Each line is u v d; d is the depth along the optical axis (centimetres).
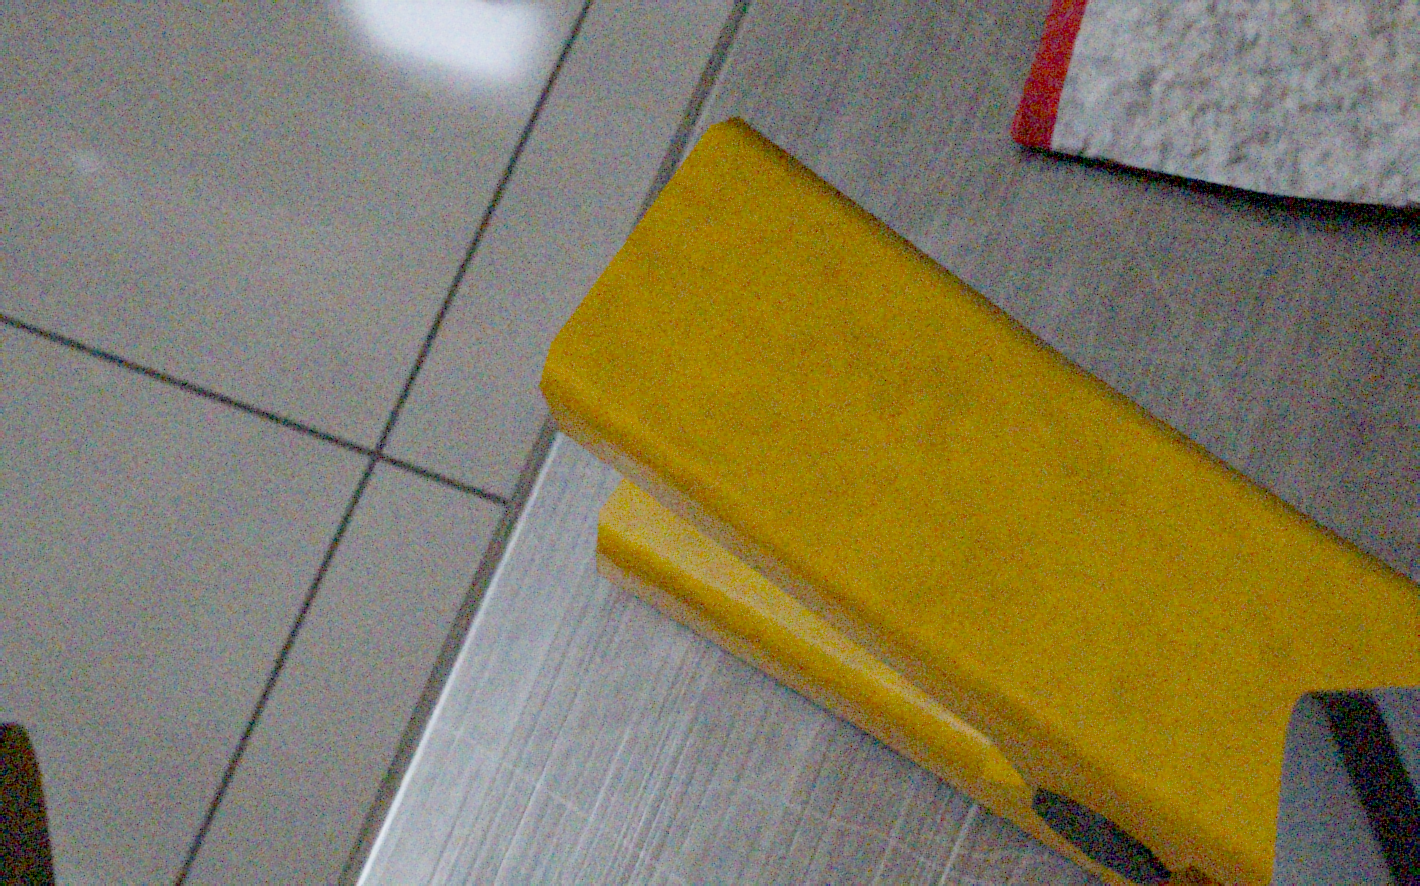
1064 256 33.5
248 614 127.9
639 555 31.2
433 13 136.7
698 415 26.7
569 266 131.6
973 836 31.4
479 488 128.6
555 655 32.6
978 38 34.5
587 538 33.0
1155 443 27.1
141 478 130.6
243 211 134.4
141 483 130.6
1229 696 26.5
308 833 124.3
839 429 26.9
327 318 132.1
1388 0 32.6
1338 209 33.3
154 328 133.0
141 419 131.6
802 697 32.1
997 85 34.3
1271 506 27.1
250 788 125.3
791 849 31.6
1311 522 27.2
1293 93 32.8
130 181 135.7
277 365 131.7
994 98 34.2
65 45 138.6
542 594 32.9
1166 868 28.0
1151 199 33.6
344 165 134.6
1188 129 33.1
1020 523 26.9
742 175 27.1
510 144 133.9
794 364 26.9
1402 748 8.7
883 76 34.5
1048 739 26.7
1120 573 26.8
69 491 130.9
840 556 26.7
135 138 136.4
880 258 27.2
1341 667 26.5
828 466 26.8
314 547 128.6
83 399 132.3
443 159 134.1
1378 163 32.7
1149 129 33.2
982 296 27.6
